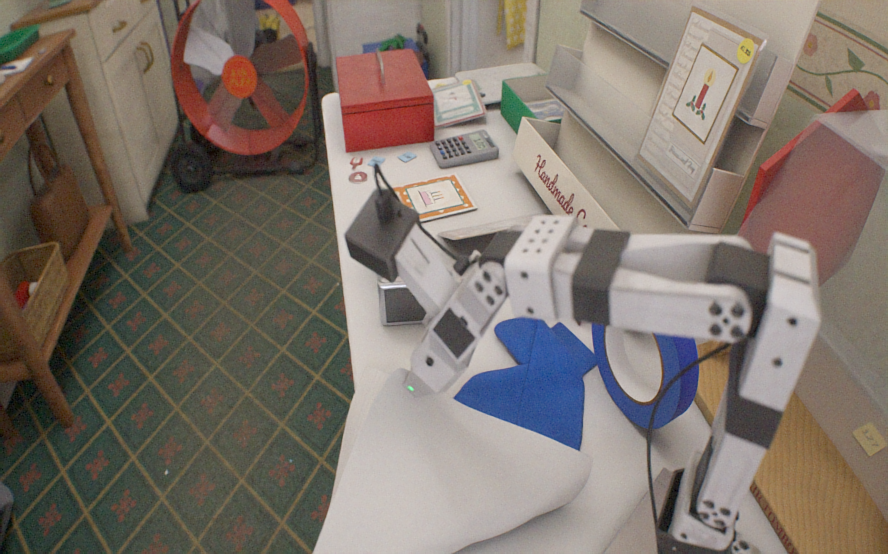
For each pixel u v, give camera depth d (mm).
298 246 2042
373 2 2580
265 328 1709
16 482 1274
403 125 915
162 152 2459
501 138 948
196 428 1422
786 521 394
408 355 564
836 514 393
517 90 1011
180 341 1671
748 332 230
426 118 918
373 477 403
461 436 431
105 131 1967
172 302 1814
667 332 243
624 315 254
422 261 343
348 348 1636
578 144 786
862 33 470
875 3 445
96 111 1917
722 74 486
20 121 1308
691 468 314
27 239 1711
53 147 1959
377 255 330
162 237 2115
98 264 1992
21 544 1147
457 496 401
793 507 403
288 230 2125
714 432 289
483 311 310
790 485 417
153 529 1202
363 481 401
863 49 473
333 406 1473
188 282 1894
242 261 1979
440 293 350
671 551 309
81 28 1749
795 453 440
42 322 1377
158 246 2068
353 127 896
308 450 1369
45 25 1700
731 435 246
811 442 447
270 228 2139
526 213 764
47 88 1475
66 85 1650
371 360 560
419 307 584
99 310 1789
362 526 388
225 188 2393
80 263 1650
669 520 339
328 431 1412
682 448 470
